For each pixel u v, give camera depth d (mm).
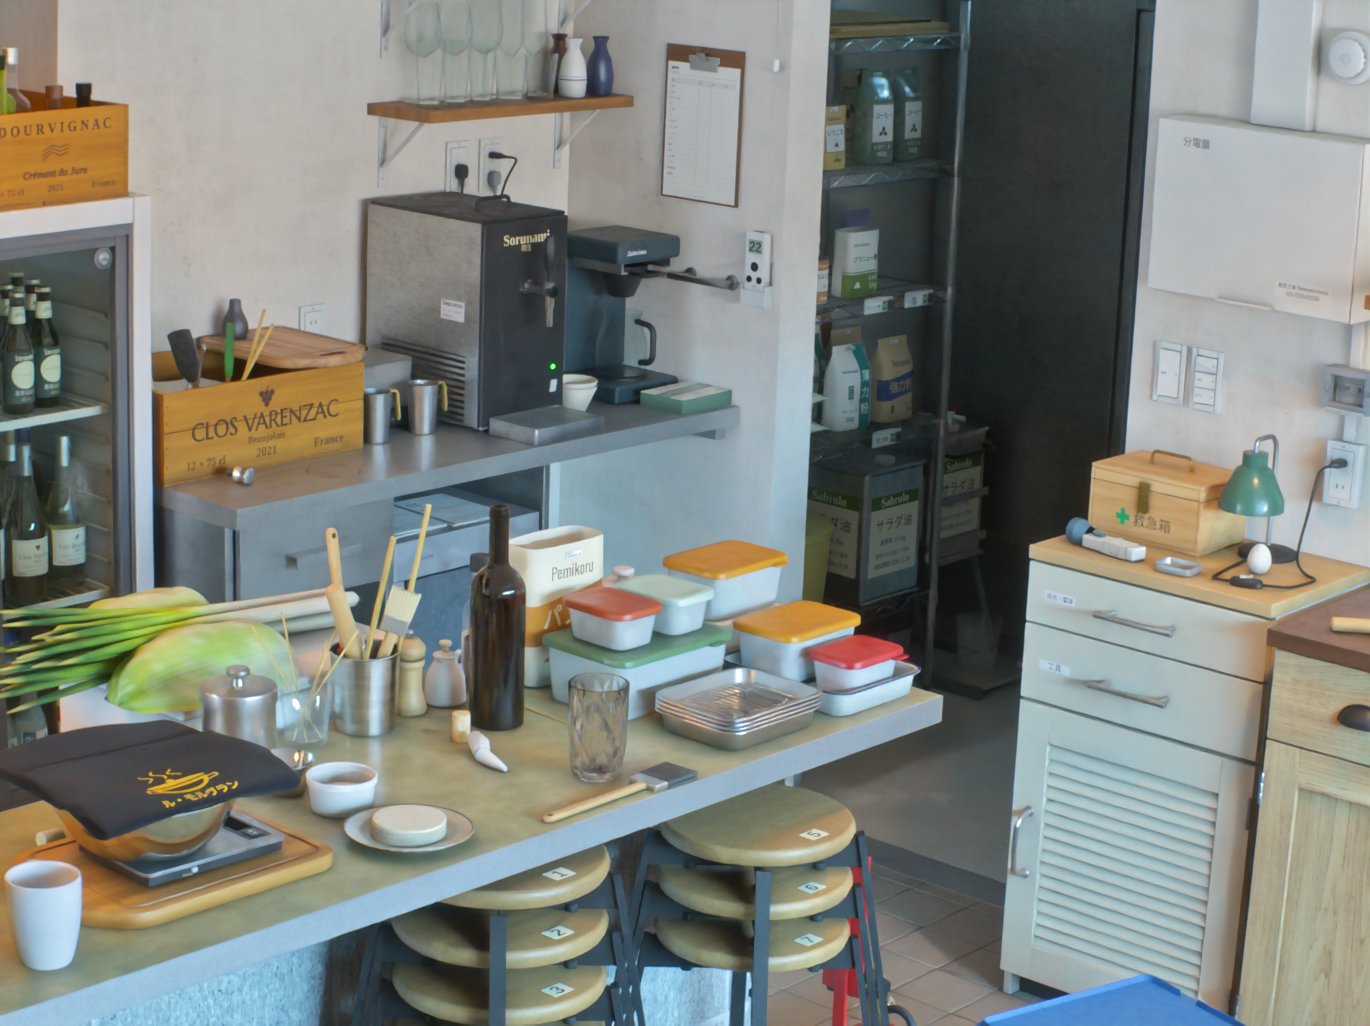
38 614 3578
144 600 3772
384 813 3324
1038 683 5149
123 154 4915
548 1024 3521
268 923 3046
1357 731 4641
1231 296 5048
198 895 3061
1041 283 7200
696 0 5917
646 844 3842
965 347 7396
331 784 3420
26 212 4749
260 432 5269
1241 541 5191
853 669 3849
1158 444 5330
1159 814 5020
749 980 4295
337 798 3362
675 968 4146
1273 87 4992
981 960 5498
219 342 5464
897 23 6618
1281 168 4933
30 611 3567
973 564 7419
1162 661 4957
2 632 4892
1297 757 4729
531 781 3540
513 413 5693
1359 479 5029
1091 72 6988
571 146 6232
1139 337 5319
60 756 3129
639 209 6126
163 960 2929
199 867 3113
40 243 4789
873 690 3882
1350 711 4628
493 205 5742
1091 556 5050
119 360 4977
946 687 7179
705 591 3892
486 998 3401
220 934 3007
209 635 3642
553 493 6423
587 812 3441
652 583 3923
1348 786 4670
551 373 5763
